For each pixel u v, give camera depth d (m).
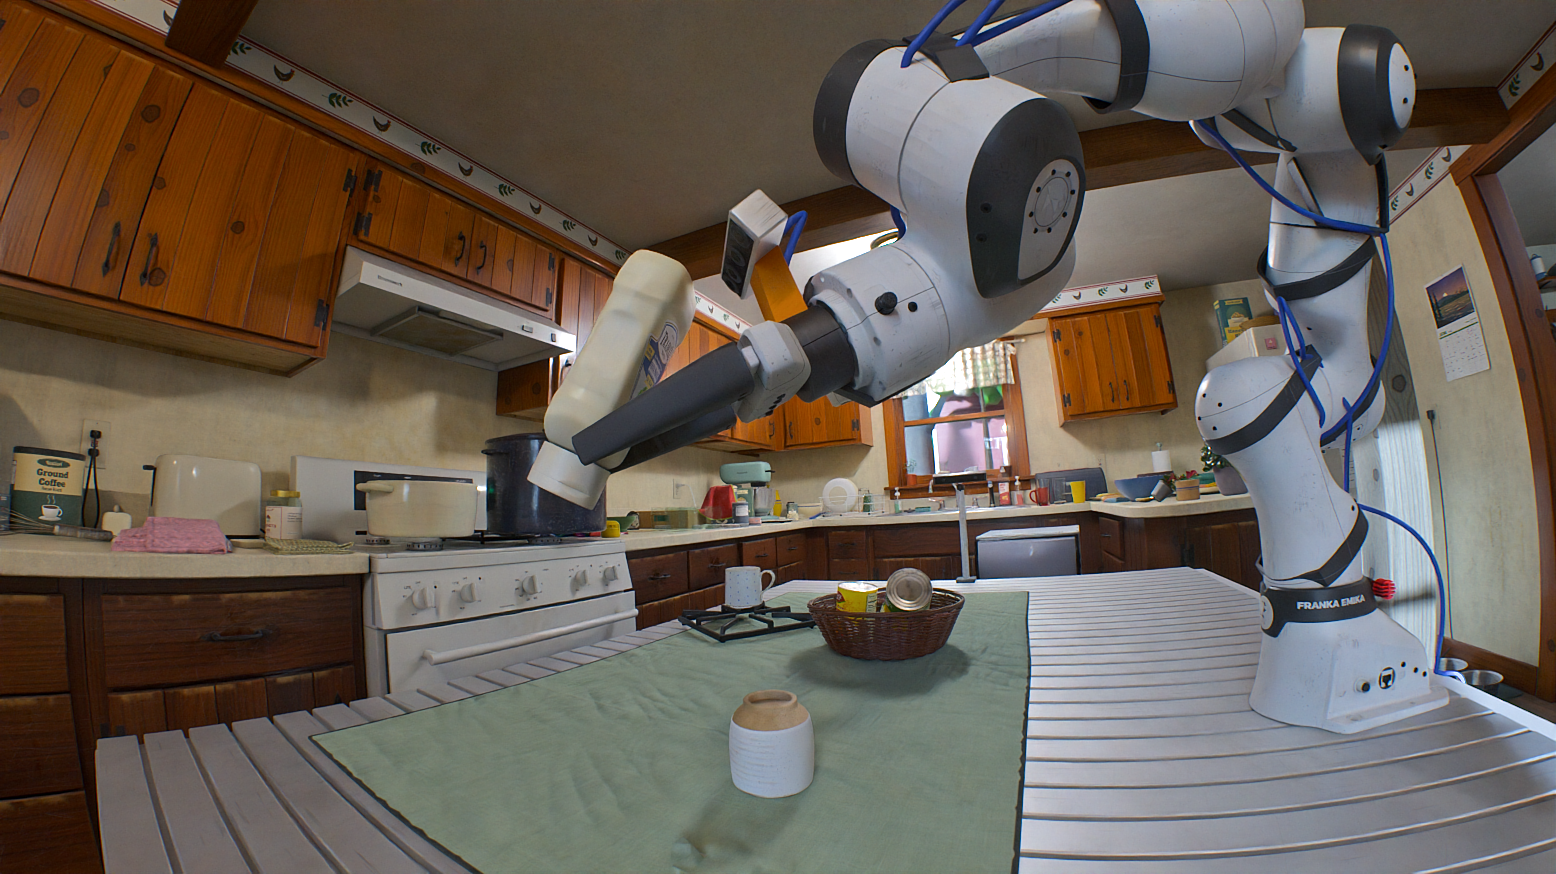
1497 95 0.697
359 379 1.470
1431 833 0.142
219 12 0.684
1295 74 0.271
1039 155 0.220
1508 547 0.902
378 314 1.384
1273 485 0.407
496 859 0.310
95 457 0.741
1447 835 0.132
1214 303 2.418
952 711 0.583
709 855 0.334
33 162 0.509
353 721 0.526
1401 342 0.921
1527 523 0.819
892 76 0.270
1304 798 0.241
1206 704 0.450
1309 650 0.353
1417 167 1.206
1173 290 2.729
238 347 1.024
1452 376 1.210
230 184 0.899
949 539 2.647
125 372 0.867
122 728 0.458
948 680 0.698
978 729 0.521
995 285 0.275
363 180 1.233
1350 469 1.631
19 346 0.635
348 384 1.435
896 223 0.340
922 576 0.828
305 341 1.070
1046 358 3.071
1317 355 0.390
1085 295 2.707
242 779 0.338
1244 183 1.600
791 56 1.240
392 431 1.557
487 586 1.097
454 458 1.759
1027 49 0.306
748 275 0.329
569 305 1.923
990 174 0.228
